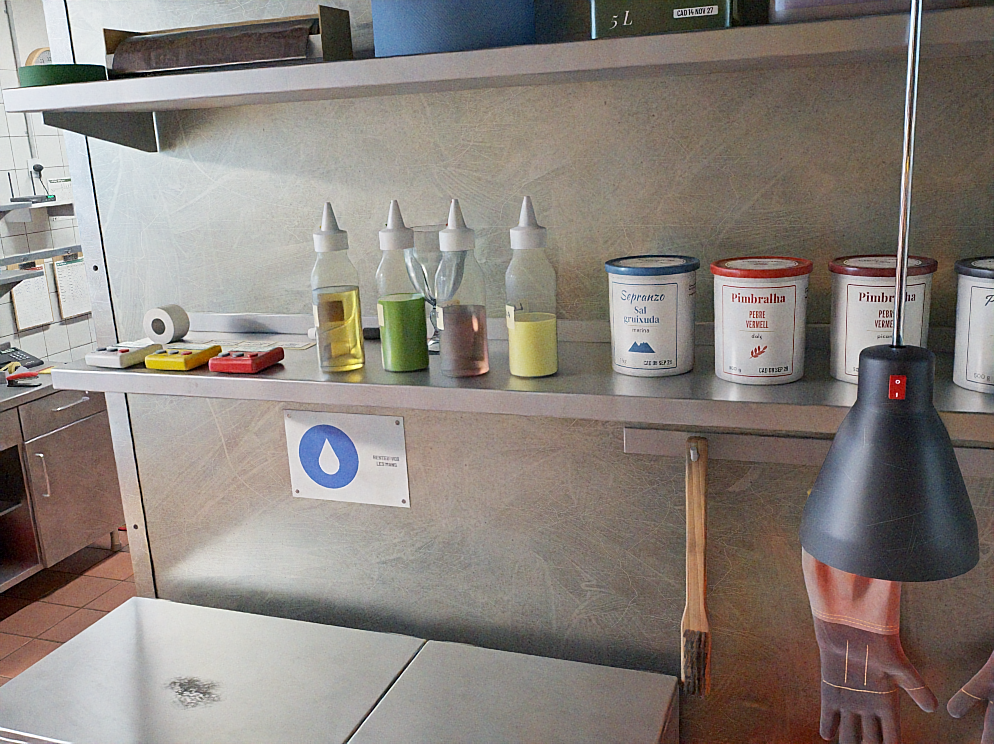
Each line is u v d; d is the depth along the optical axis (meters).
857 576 1.197
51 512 4.034
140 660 1.451
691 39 0.912
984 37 0.830
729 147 1.174
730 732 1.376
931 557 0.875
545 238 1.094
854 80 1.108
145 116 1.429
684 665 1.308
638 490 1.329
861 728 1.255
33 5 4.579
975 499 1.180
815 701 1.319
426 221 1.337
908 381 0.883
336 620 1.573
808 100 1.130
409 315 1.156
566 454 1.353
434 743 1.217
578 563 1.391
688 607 1.299
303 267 1.424
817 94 1.125
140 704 1.336
